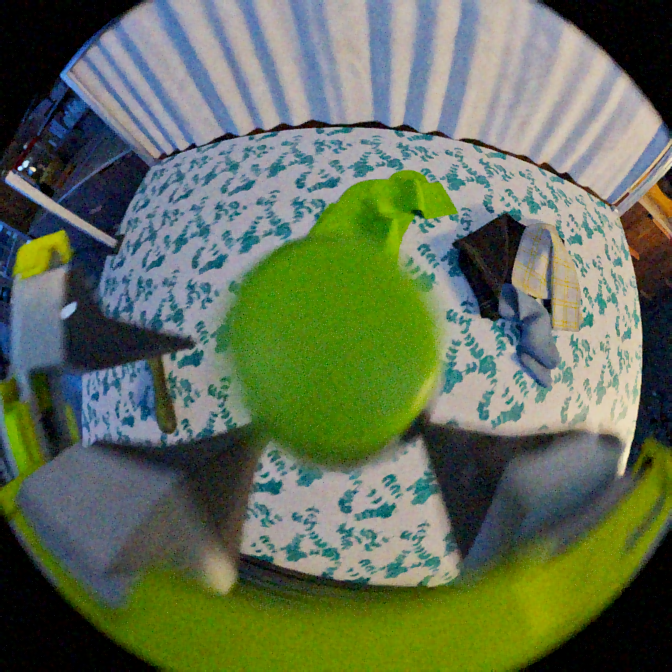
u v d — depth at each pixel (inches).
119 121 12.78
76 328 2.30
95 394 16.80
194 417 15.01
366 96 14.73
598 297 12.61
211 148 19.69
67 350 2.14
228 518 1.99
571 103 6.69
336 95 14.53
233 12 5.01
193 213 18.05
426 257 14.85
